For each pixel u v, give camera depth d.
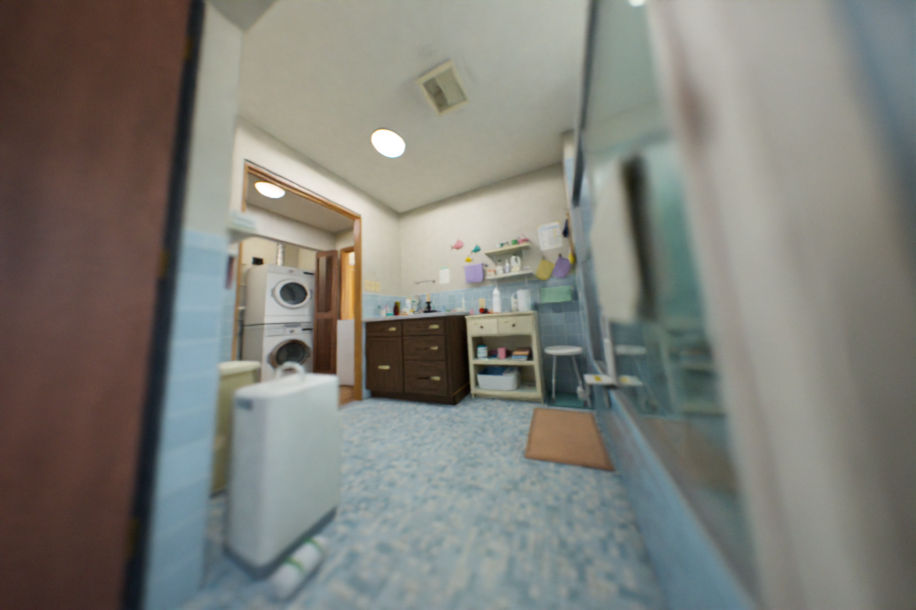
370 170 2.145
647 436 0.629
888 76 0.156
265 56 1.203
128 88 0.618
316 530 0.780
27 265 0.475
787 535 0.191
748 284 0.200
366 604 0.577
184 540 0.621
